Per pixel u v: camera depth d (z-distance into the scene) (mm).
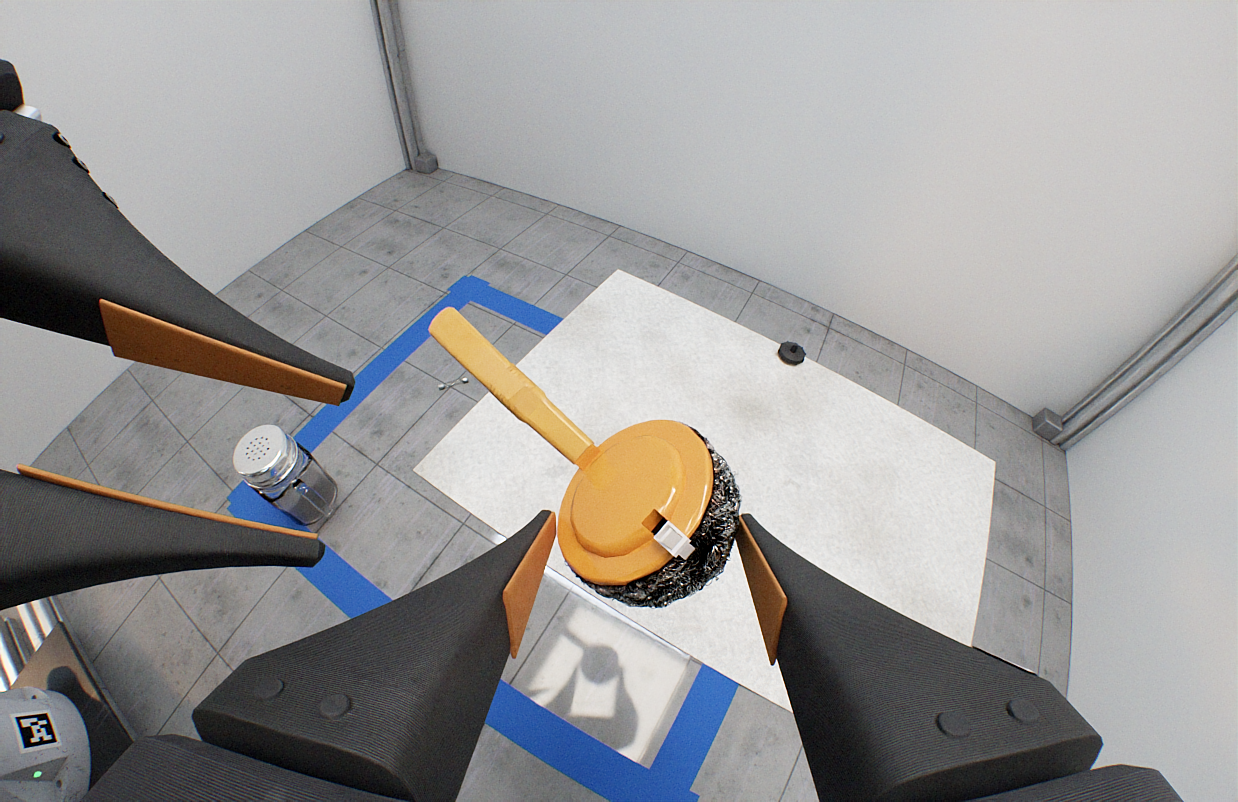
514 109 584
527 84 544
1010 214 377
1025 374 483
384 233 619
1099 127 272
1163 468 315
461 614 77
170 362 71
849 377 521
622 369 495
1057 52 254
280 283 550
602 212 655
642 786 285
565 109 550
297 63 468
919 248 460
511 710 309
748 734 309
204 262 497
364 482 401
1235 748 146
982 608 370
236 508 371
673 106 484
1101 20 215
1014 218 377
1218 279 269
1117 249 329
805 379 508
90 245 54
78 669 236
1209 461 262
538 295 557
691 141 508
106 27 253
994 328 471
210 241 492
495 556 102
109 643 281
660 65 453
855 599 81
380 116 633
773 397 489
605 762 293
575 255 608
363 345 494
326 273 564
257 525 65
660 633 347
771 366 515
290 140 524
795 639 78
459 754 61
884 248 484
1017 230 383
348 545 366
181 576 328
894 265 491
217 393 442
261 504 376
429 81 604
